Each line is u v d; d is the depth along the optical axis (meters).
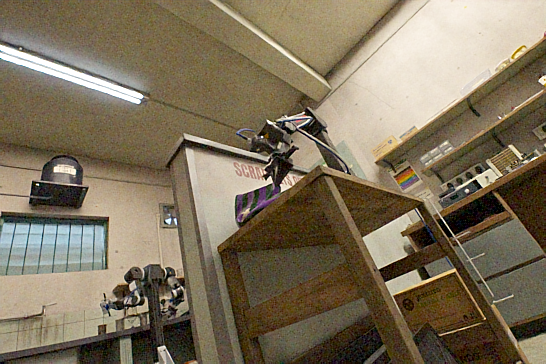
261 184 0.967
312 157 3.041
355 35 2.738
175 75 2.436
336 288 0.411
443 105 2.107
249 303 0.629
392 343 0.332
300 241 0.824
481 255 1.287
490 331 0.767
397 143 2.161
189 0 1.732
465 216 1.847
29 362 1.376
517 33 1.785
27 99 2.093
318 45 2.696
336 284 0.413
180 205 0.761
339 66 2.966
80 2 1.685
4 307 1.718
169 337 2.392
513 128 1.742
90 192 2.679
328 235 0.888
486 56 1.921
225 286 0.612
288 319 0.469
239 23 1.991
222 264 0.643
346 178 0.521
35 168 2.409
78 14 1.741
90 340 1.589
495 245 1.278
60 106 2.265
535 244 1.162
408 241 1.778
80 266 2.304
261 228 0.594
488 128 1.671
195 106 2.831
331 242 1.009
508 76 1.754
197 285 0.624
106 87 2.244
